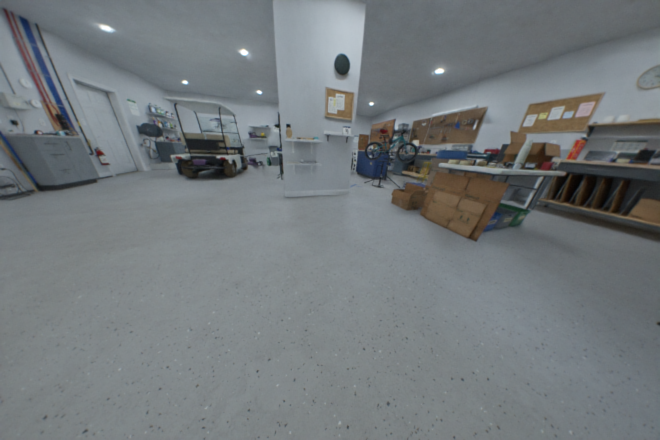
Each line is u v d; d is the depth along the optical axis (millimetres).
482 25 2106
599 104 2201
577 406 460
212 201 2200
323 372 547
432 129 4957
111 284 825
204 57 3306
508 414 453
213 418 429
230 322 692
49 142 2194
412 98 5199
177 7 2053
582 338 663
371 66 3414
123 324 644
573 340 657
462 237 1554
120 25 2357
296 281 937
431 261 1175
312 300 822
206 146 3462
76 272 879
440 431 425
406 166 5720
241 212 1882
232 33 2565
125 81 3851
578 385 510
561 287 959
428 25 2200
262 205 2148
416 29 2293
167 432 396
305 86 2080
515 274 1067
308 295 850
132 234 1302
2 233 1167
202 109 3810
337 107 2298
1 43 1881
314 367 560
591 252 1367
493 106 3467
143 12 2122
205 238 1315
